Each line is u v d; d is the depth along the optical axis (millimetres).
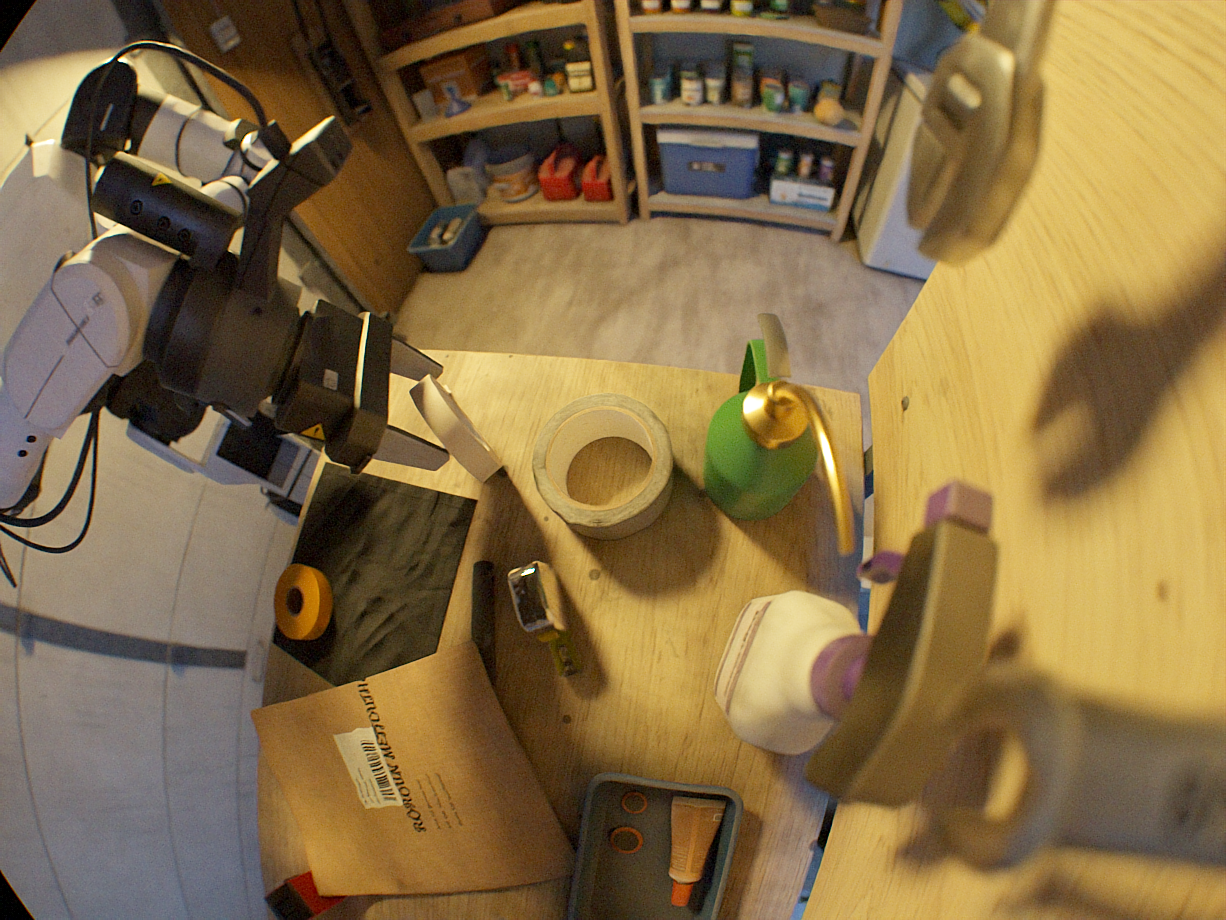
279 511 612
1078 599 82
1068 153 74
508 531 338
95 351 80
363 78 1004
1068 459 97
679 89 1320
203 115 217
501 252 1775
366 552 340
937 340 202
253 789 831
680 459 349
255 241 131
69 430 362
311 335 196
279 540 1154
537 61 1260
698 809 240
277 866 206
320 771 252
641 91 1332
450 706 277
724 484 277
